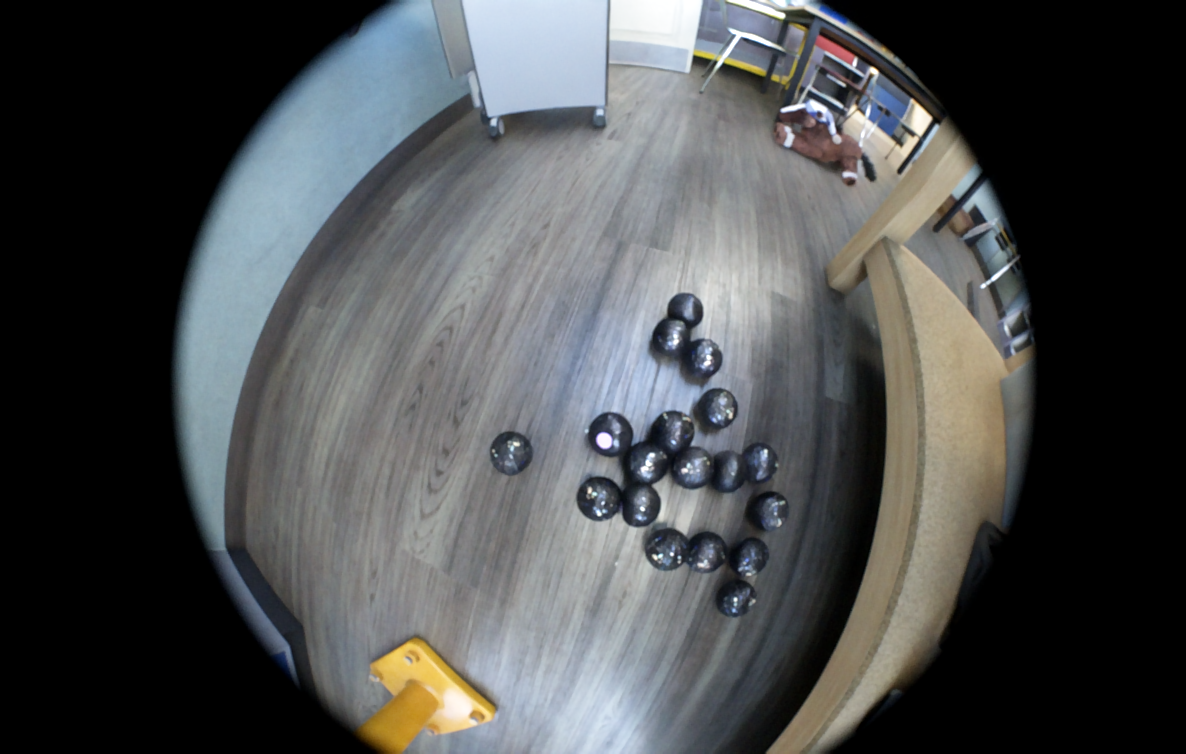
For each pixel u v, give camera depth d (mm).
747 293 556
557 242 585
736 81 1195
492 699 296
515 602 375
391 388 481
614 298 542
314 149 350
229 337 299
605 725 283
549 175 668
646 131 769
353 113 396
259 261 345
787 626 349
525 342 512
